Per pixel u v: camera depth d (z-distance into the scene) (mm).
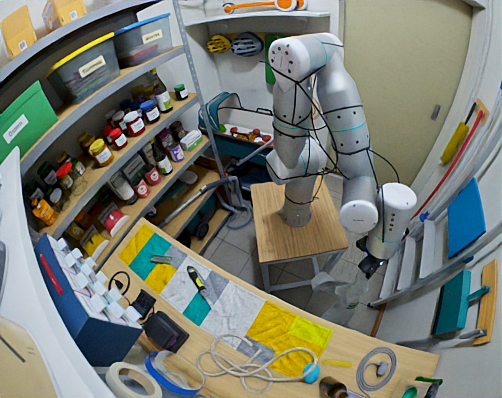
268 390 483
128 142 853
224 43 1280
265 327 633
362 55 1150
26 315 69
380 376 412
